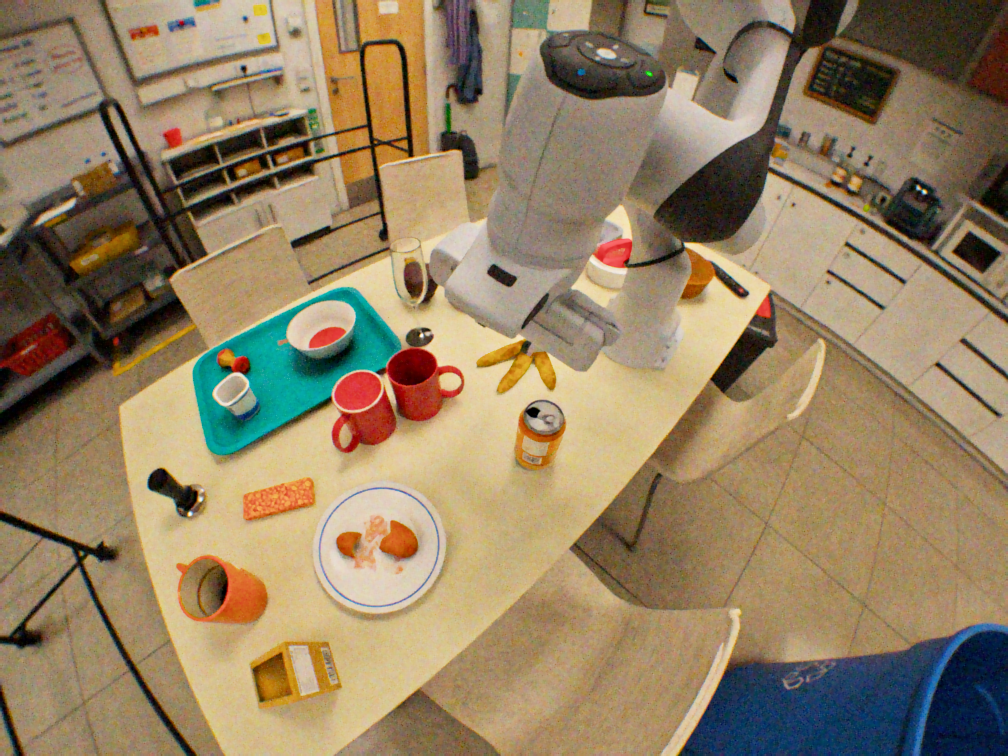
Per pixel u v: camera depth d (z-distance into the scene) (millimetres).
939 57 976
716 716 707
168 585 368
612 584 1094
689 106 199
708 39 242
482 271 251
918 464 1436
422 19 1939
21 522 566
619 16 2108
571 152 164
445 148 2775
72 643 668
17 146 816
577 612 694
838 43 1328
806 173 1776
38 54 684
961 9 773
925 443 1536
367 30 1769
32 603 694
